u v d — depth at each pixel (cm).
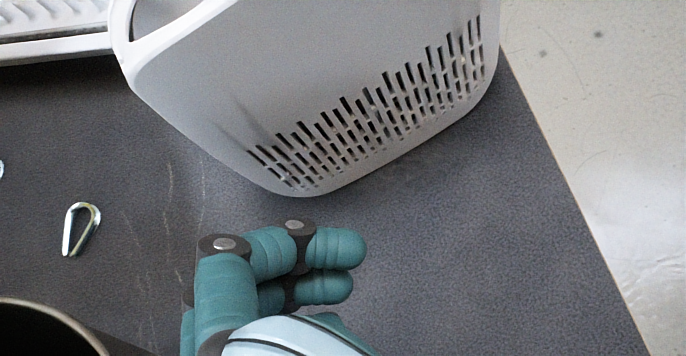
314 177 52.7
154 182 62.9
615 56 132.8
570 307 50.8
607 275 50.8
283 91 38.8
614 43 133.7
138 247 61.3
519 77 136.5
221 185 61.0
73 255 62.7
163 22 35.9
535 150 54.9
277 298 17.6
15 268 63.9
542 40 137.5
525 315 51.4
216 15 30.2
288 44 34.9
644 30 132.9
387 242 55.7
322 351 11.0
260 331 11.5
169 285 59.4
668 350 115.6
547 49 136.7
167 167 63.0
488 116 56.7
